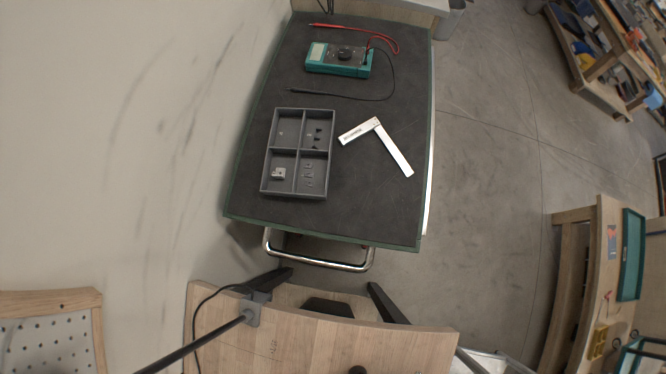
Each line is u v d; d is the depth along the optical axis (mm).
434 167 1427
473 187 1401
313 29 621
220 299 427
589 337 711
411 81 580
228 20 399
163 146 327
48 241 126
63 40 98
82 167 176
